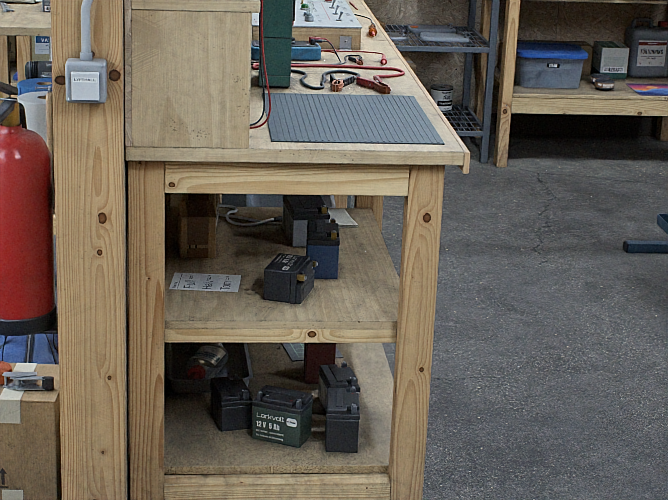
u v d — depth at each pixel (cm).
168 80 265.7
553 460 351.1
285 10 315.9
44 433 313.7
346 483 300.0
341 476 302.7
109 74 255.1
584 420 373.5
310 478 301.3
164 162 274.1
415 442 298.3
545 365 407.1
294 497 299.9
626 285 473.7
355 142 278.1
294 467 302.6
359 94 319.6
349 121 293.8
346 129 287.3
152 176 274.5
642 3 650.0
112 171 260.9
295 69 342.7
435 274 286.5
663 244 506.1
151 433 292.0
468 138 653.6
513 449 355.9
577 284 472.7
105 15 251.6
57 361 355.1
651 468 349.1
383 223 527.1
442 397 383.5
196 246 324.8
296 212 333.2
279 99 310.3
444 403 380.0
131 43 262.8
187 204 330.9
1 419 312.4
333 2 393.0
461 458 350.1
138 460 293.7
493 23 593.7
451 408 377.2
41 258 280.8
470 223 531.4
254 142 275.8
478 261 490.8
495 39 596.0
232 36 264.1
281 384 341.8
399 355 291.5
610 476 344.3
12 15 368.4
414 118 298.7
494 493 333.8
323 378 329.0
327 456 307.2
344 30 367.2
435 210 282.1
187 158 270.9
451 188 574.7
